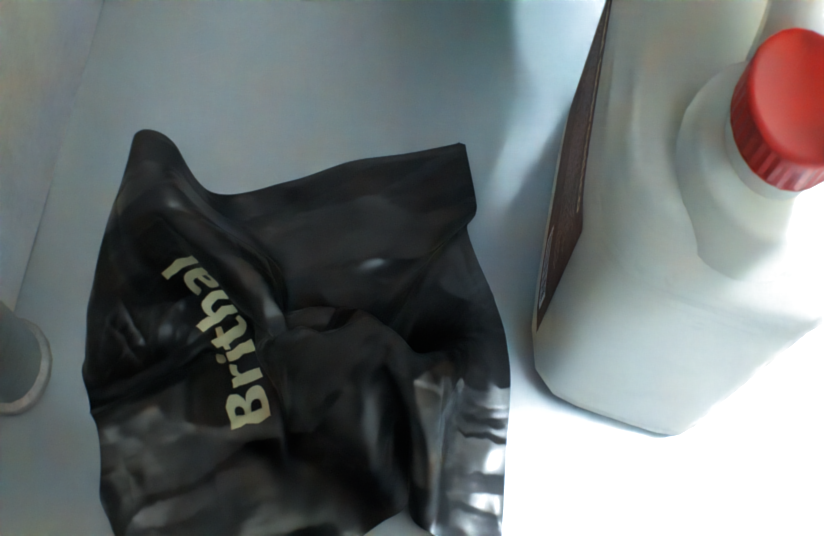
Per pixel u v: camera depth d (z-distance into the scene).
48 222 0.625
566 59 0.669
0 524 0.574
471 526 0.578
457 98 0.658
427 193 0.634
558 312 0.519
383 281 0.619
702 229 0.381
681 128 0.390
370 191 0.630
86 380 0.592
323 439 0.561
